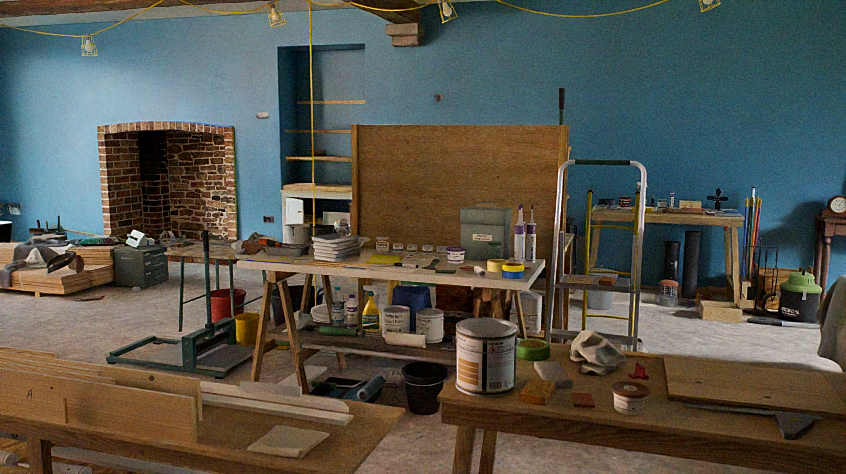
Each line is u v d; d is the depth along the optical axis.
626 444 1.512
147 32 7.405
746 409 1.547
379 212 4.050
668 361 1.848
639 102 5.926
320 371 3.957
